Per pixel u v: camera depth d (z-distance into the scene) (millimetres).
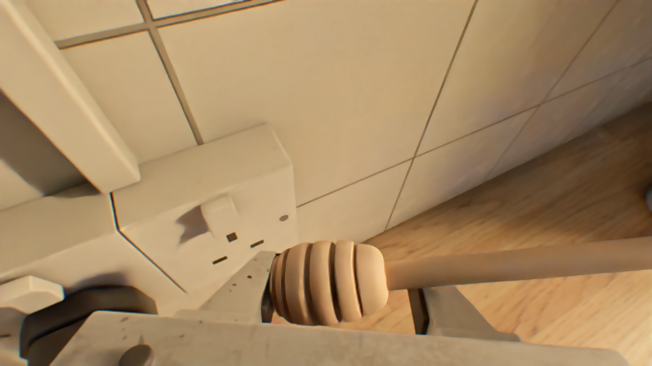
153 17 104
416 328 114
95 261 132
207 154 148
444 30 172
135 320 74
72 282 135
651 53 357
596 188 433
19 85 90
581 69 298
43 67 89
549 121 367
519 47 220
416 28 162
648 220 407
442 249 376
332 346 70
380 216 339
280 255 119
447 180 354
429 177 322
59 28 94
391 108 203
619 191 431
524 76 255
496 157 374
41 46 87
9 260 117
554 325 332
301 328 74
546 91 298
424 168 299
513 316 336
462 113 253
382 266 111
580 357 70
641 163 461
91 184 137
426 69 190
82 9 94
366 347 70
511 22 195
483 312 337
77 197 133
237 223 147
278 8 121
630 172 451
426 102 217
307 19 130
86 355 67
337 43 146
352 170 238
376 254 113
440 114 238
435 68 193
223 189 138
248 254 192
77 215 128
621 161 461
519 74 249
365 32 148
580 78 314
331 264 114
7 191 124
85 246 123
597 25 249
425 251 373
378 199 302
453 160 318
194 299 277
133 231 129
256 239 183
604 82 355
